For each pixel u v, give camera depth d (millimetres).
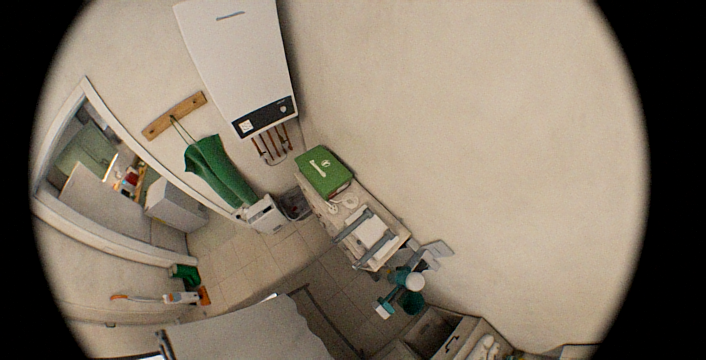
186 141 666
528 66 100
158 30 201
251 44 424
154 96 380
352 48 391
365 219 688
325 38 439
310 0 343
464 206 385
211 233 1651
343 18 329
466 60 192
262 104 654
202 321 182
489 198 298
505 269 300
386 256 669
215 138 805
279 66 573
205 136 749
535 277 188
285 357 302
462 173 345
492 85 179
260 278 1384
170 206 1154
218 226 1721
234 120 604
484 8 96
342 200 843
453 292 654
